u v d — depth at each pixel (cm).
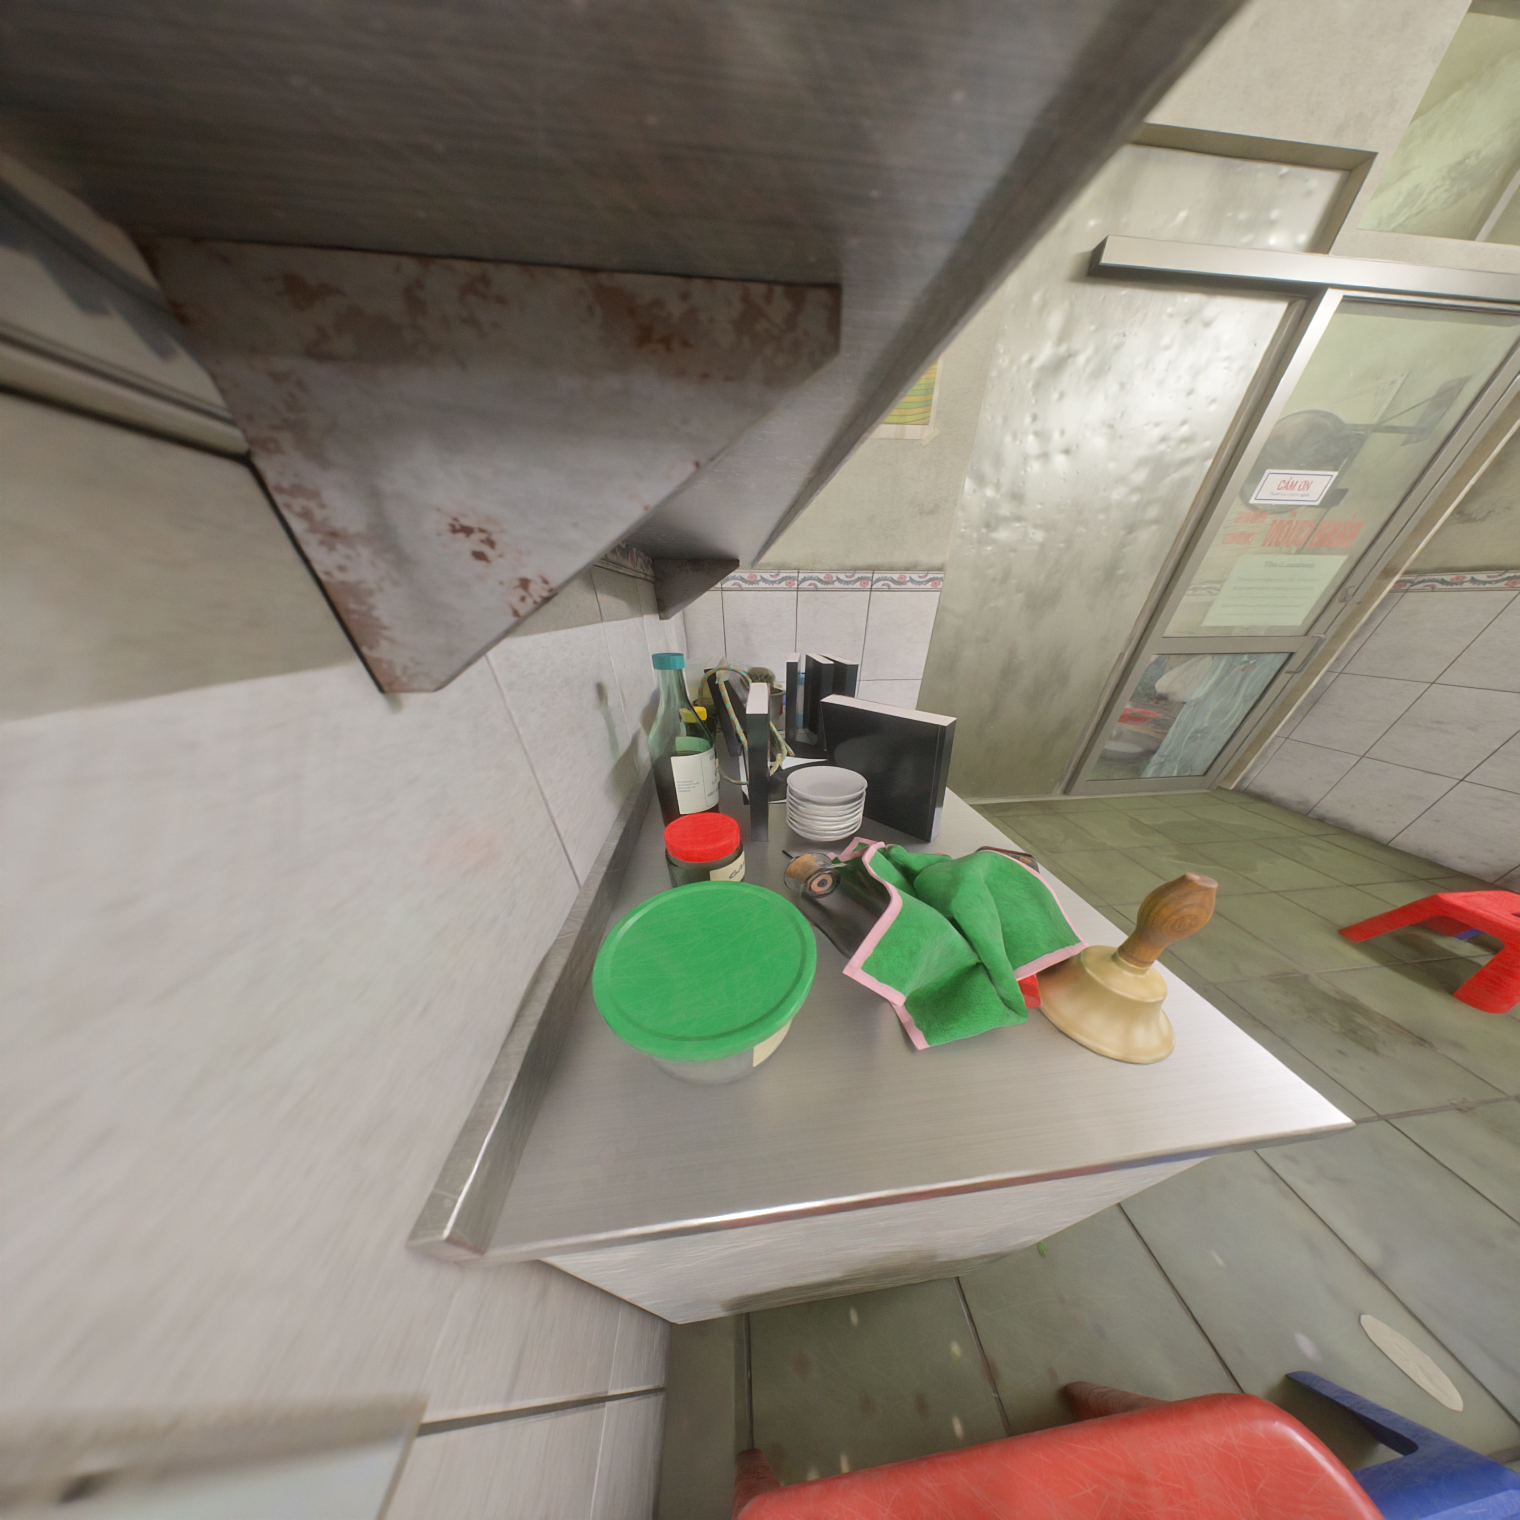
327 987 12.8
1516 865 134.6
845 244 9.6
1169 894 21.8
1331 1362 51.5
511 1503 19.9
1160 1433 28.7
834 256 9.9
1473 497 137.9
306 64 6.4
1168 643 159.9
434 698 18.3
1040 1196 25.5
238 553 11.2
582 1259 21.4
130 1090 8.6
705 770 44.7
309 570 13.1
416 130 7.2
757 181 8.1
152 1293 8.7
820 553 128.6
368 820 14.6
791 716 74.5
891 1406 48.7
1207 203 98.6
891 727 39.4
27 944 7.5
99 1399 8.0
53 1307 7.5
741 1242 23.5
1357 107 90.2
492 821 22.0
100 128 7.2
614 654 48.2
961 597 144.9
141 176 8.0
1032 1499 26.6
